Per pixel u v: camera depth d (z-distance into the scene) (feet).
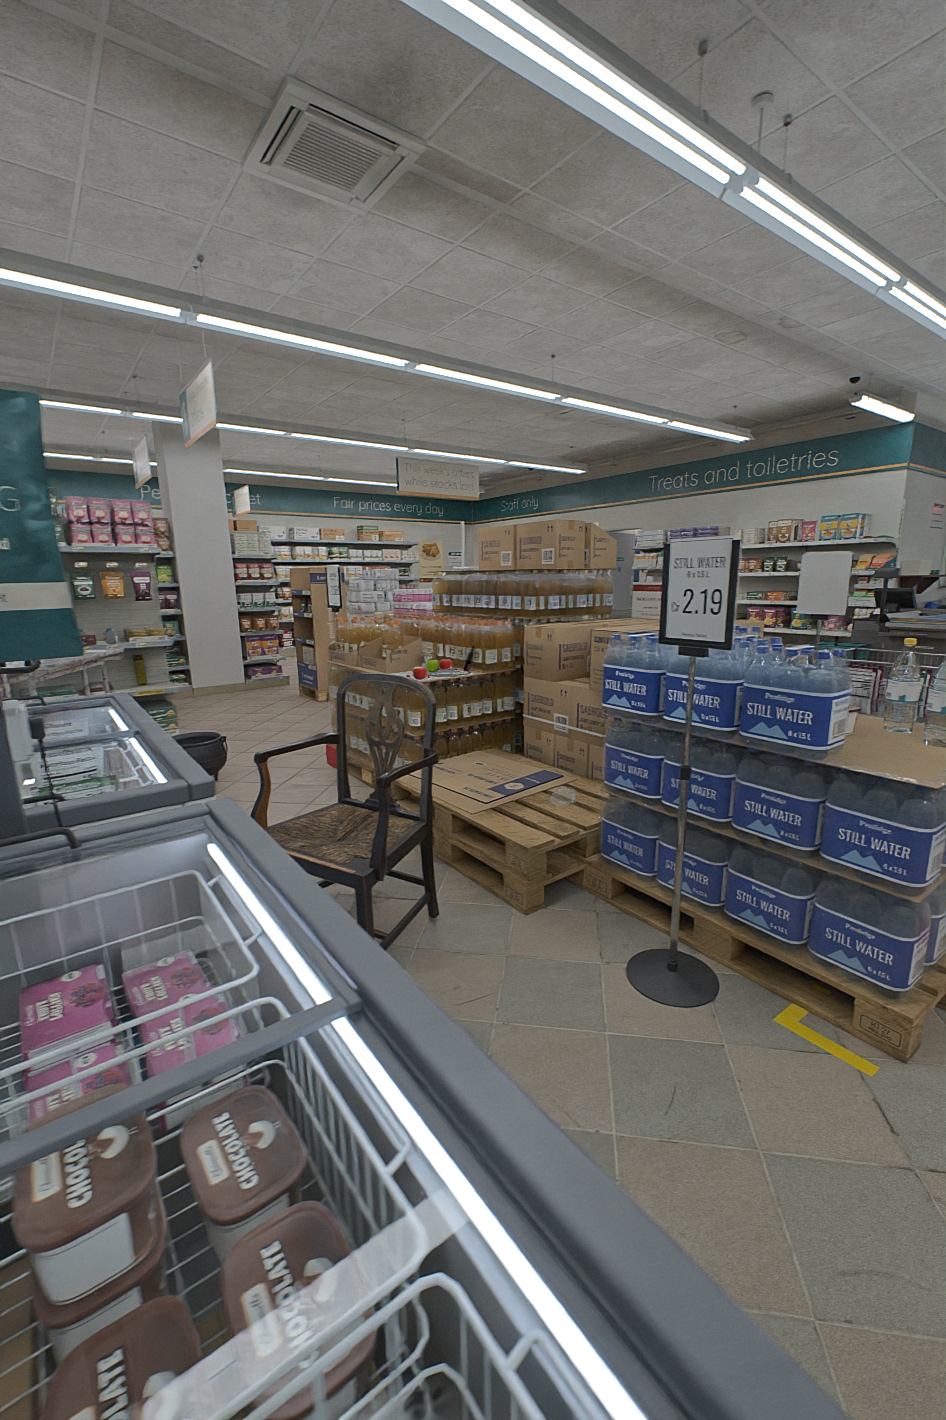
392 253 11.693
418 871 9.099
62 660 10.696
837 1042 5.677
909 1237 4.006
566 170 9.368
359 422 24.266
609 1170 4.486
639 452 30.744
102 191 9.729
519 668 13.691
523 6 5.624
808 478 24.462
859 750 6.064
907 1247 3.947
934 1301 3.653
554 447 29.496
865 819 5.462
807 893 6.597
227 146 8.747
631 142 7.157
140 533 14.704
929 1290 3.709
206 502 22.261
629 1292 1.293
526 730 11.810
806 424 24.271
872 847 5.449
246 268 12.176
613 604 35.529
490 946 7.225
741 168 7.722
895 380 19.940
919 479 22.619
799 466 24.670
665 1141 4.709
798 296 13.747
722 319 14.933
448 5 5.523
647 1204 4.239
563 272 12.511
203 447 21.891
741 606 27.550
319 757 15.025
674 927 6.457
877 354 17.491
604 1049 5.632
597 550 13.084
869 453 22.630
